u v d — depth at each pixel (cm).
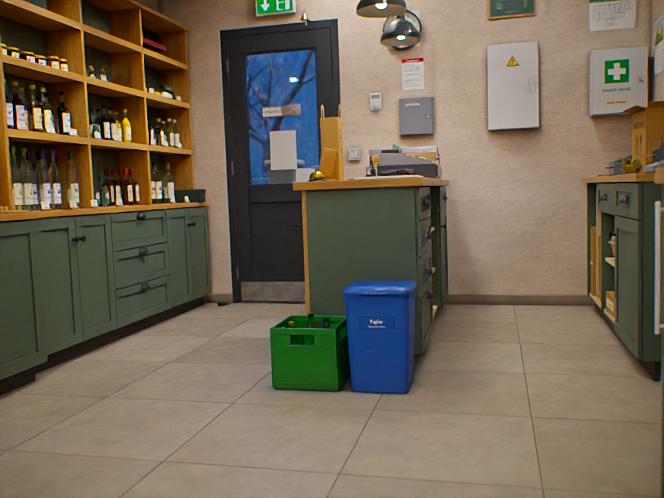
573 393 273.4
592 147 457.0
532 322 416.1
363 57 489.5
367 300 278.7
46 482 205.2
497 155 472.7
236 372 323.9
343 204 312.7
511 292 478.9
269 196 516.9
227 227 527.7
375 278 312.2
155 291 441.8
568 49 455.1
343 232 313.9
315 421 251.0
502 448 219.0
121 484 201.8
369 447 223.8
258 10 501.2
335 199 313.4
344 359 299.6
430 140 483.1
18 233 302.6
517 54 453.2
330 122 349.5
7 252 296.7
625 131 451.0
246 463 214.2
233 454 222.0
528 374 302.9
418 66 480.2
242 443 231.5
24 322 306.7
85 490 198.5
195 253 501.5
